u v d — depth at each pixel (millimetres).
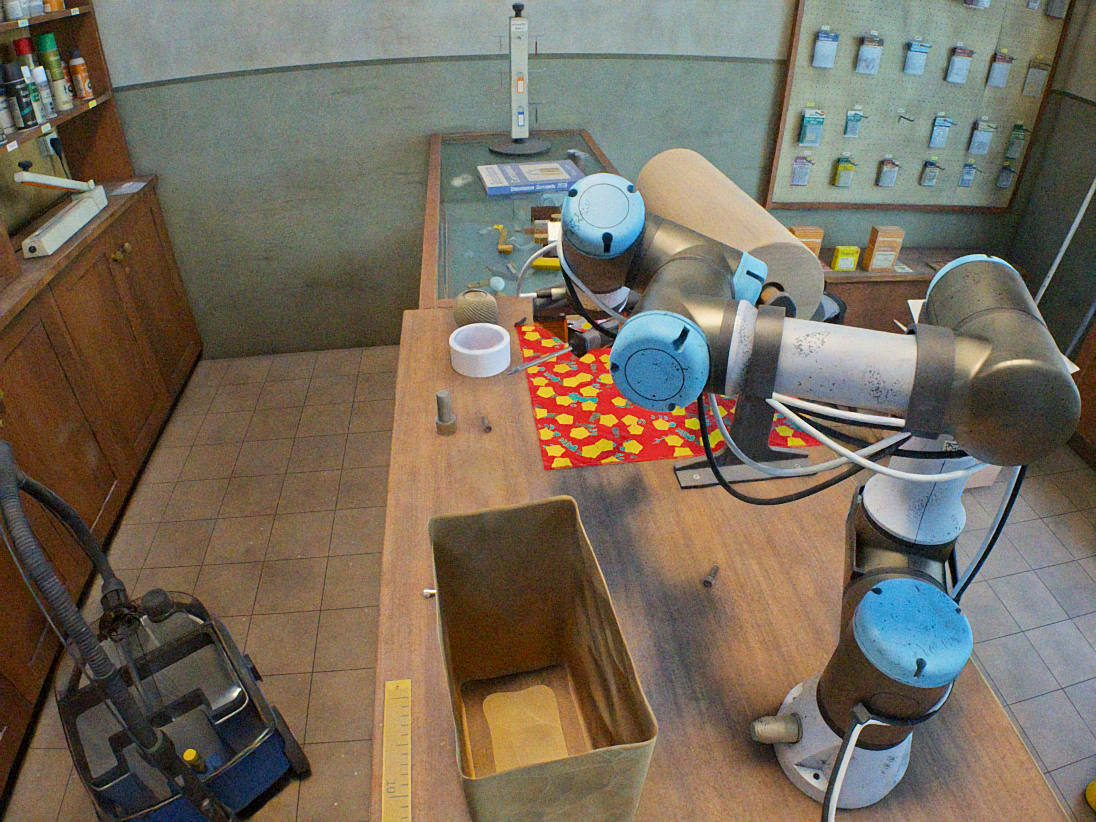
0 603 1325
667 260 477
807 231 2552
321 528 2018
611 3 2179
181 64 2065
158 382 2289
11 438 1427
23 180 1561
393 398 2579
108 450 1903
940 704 463
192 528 1996
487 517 507
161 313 2357
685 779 559
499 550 533
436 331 1188
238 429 2406
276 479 2191
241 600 1783
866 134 2570
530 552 544
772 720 550
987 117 2575
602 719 514
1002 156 2700
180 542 1946
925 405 354
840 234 2882
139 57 2019
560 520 531
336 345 2857
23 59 1708
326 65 2164
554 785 369
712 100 2442
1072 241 2656
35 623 1449
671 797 546
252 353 2813
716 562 766
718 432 962
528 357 1118
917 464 489
